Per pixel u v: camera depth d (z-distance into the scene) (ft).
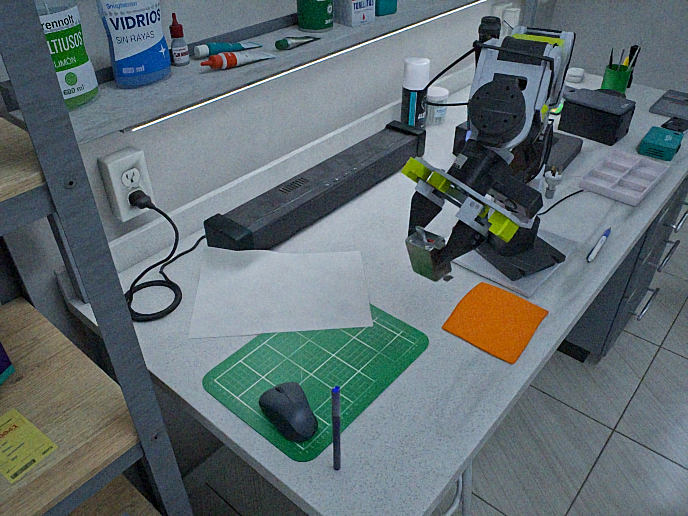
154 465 2.386
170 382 2.732
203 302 3.192
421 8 3.843
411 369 2.787
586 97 4.817
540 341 2.931
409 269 3.420
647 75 6.723
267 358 2.843
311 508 2.237
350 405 2.607
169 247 3.619
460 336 2.950
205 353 2.882
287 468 2.359
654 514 4.895
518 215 3.368
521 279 3.279
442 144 4.769
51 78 1.453
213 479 5.205
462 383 2.714
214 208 3.800
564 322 3.042
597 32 6.865
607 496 5.036
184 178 3.665
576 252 3.544
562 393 5.967
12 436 2.255
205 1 3.272
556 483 5.144
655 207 3.958
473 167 2.148
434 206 2.344
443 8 3.996
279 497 5.060
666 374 6.160
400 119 4.932
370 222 3.831
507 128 1.903
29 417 2.331
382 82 4.903
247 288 3.286
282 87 4.015
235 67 2.905
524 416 5.741
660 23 6.384
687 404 5.833
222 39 3.167
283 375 2.753
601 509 4.940
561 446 5.456
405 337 2.953
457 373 2.764
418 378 2.741
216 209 3.818
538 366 2.814
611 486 5.113
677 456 5.347
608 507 4.953
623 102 4.727
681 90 6.560
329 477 2.324
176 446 4.694
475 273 3.384
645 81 6.768
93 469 2.143
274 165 4.086
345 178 3.901
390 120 5.003
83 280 1.766
